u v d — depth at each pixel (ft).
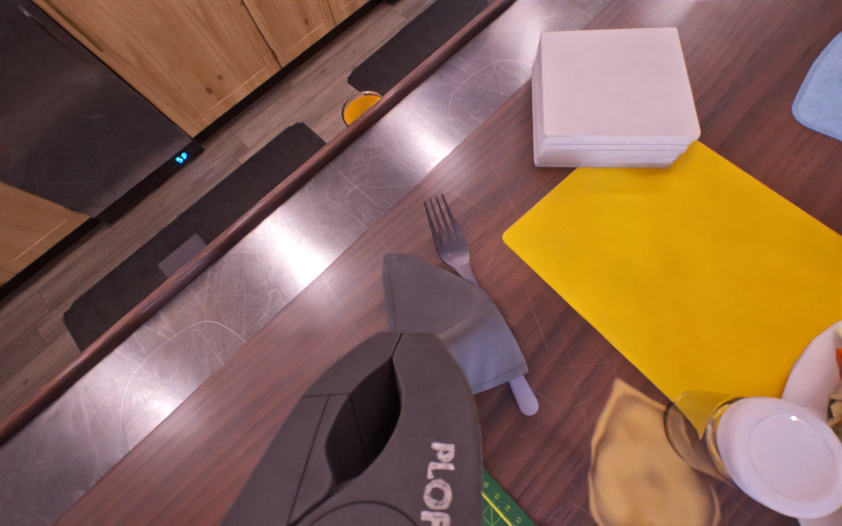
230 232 1.083
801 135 0.959
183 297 1.067
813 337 0.785
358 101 1.894
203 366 0.991
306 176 1.151
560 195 0.957
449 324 0.831
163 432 0.853
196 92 4.880
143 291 4.853
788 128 0.969
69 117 3.980
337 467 0.327
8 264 4.590
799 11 1.098
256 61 5.207
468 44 1.301
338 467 0.330
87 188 4.615
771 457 0.549
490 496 0.741
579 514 0.723
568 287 0.872
